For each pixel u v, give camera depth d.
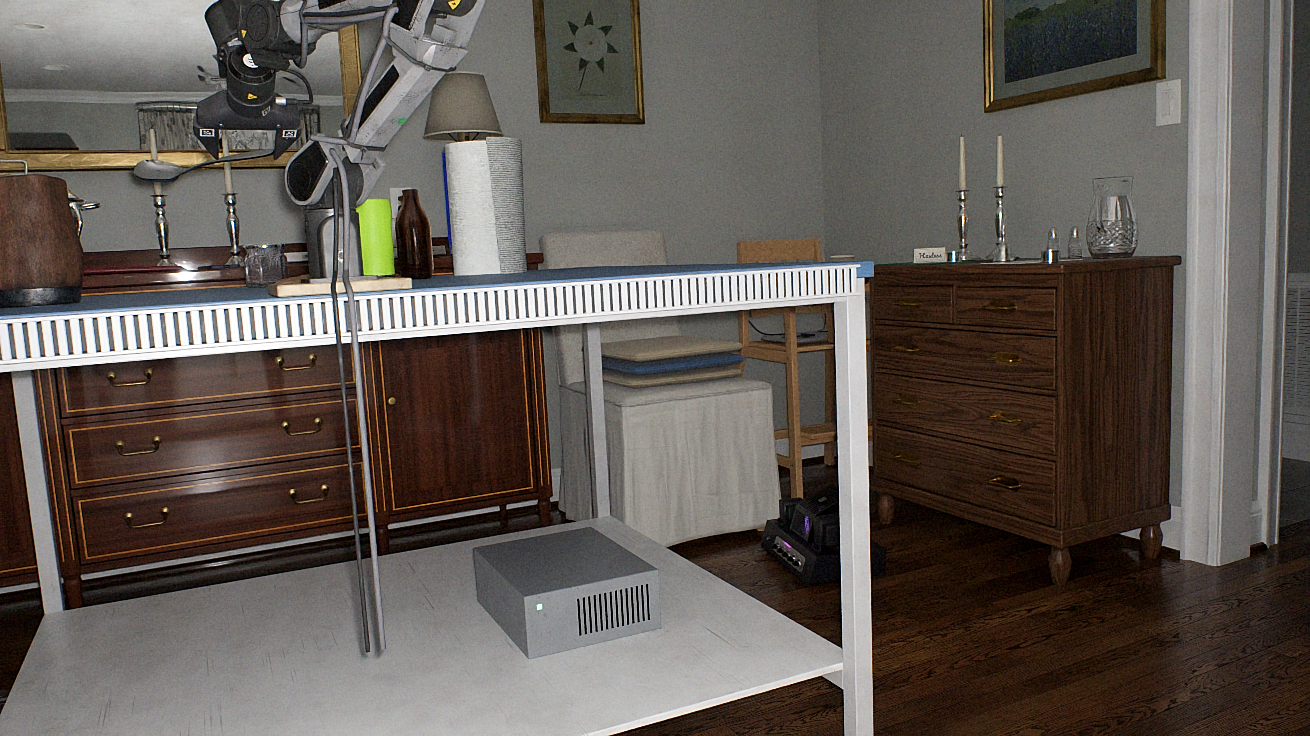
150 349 0.984
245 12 1.149
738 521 2.928
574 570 1.694
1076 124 2.745
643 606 1.671
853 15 3.573
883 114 3.481
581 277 1.286
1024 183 2.936
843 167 3.719
